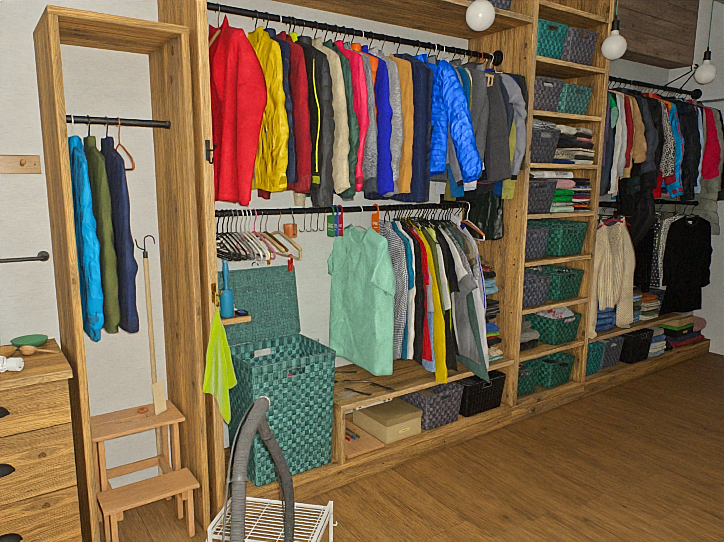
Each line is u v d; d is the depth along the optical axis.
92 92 2.267
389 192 2.658
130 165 2.388
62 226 1.945
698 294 4.349
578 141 3.381
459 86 2.641
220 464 2.302
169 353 2.523
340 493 2.628
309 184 2.365
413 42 2.833
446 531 2.351
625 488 2.685
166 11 2.264
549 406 3.577
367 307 2.794
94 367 2.422
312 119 2.331
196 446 2.319
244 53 2.091
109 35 2.036
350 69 2.422
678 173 3.984
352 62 2.477
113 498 2.171
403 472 2.818
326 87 2.350
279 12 2.670
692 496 2.621
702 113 4.203
